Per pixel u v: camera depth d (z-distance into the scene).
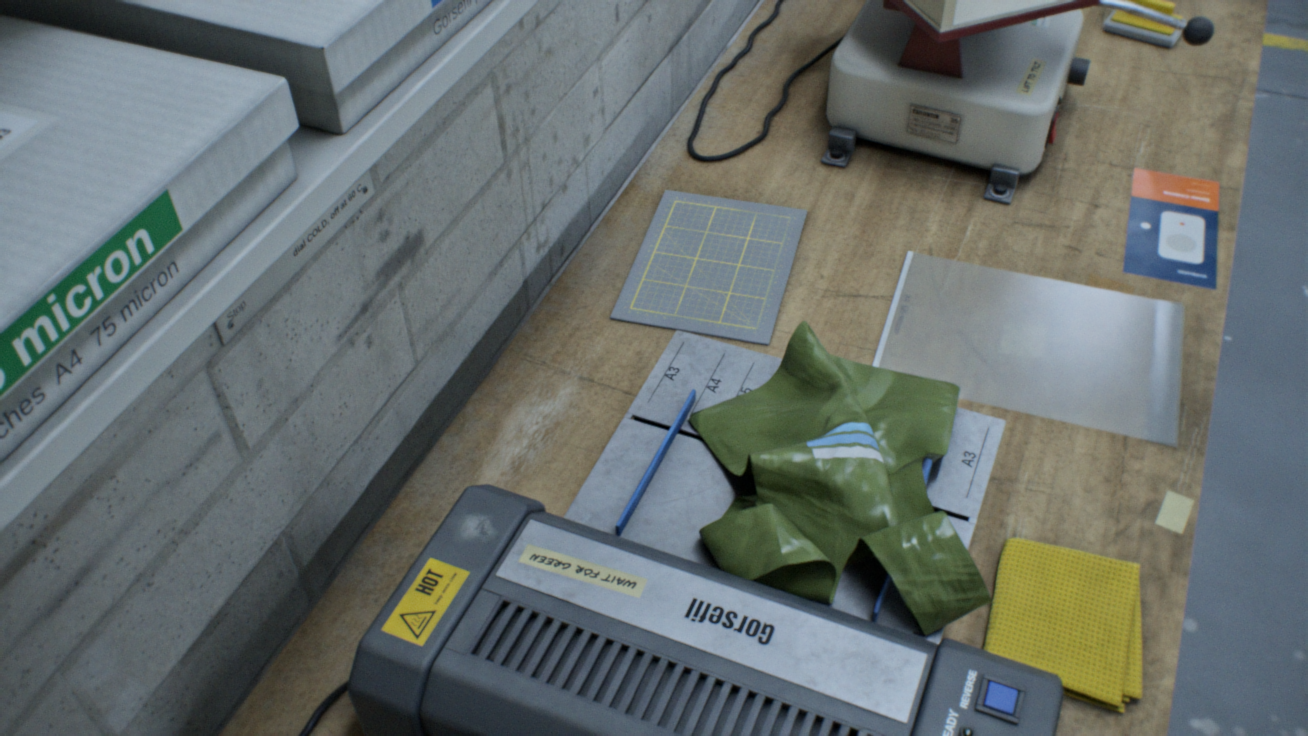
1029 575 1.037
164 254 0.471
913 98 1.431
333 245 1.014
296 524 1.078
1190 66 1.643
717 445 1.074
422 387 1.230
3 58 0.524
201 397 0.904
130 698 0.923
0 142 0.474
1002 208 1.426
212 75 0.510
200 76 0.510
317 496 1.099
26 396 0.424
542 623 0.877
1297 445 2.268
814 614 0.877
